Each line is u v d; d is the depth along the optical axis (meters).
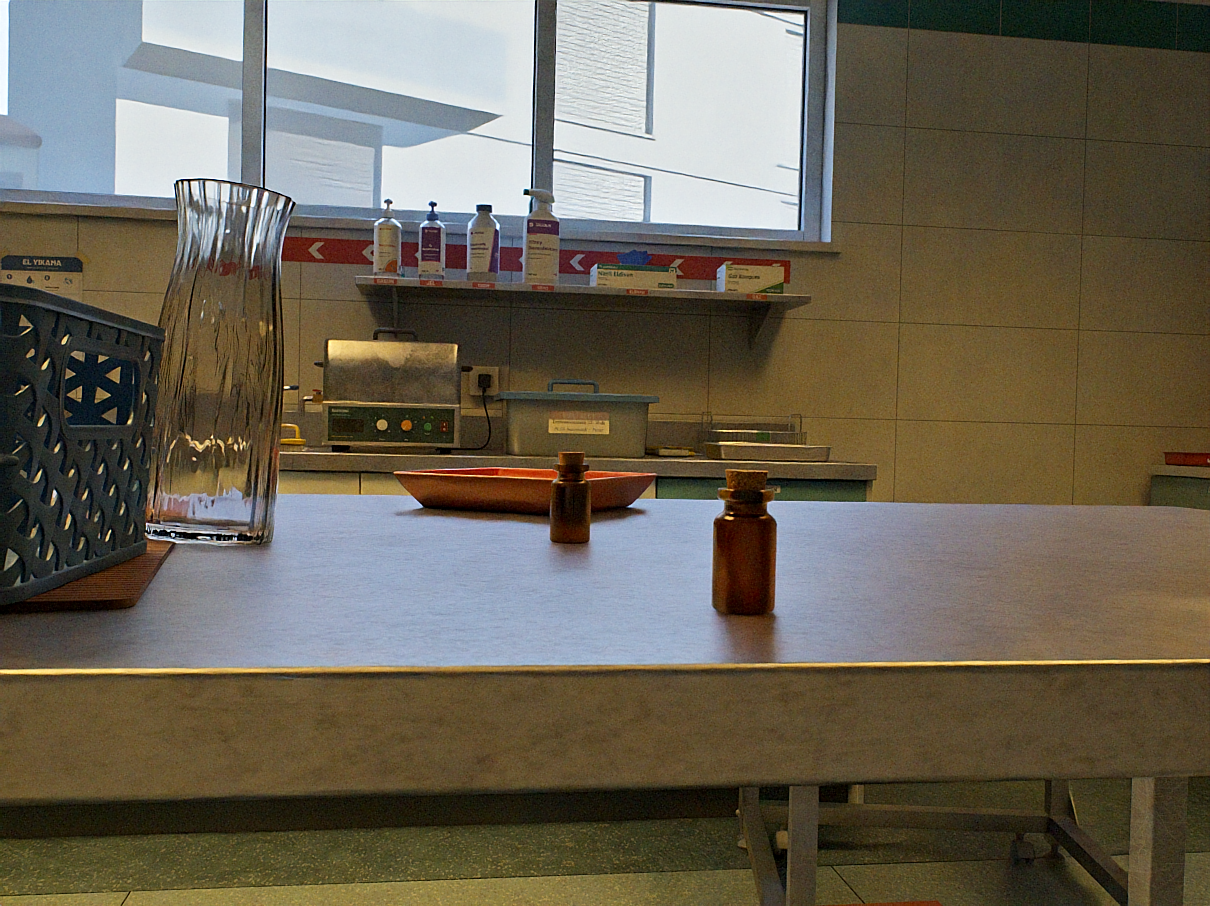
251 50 3.192
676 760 0.343
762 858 2.224
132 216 3.046
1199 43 3.530
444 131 3.319
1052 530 0.878
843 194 3.373
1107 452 3.529
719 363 3.333
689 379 3.320
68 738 0.317
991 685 0.358
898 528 0.862
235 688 0.323
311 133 3.262
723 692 0.345
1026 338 3.476
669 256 3.298
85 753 0.317
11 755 0.314
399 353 2.663
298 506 0.939
